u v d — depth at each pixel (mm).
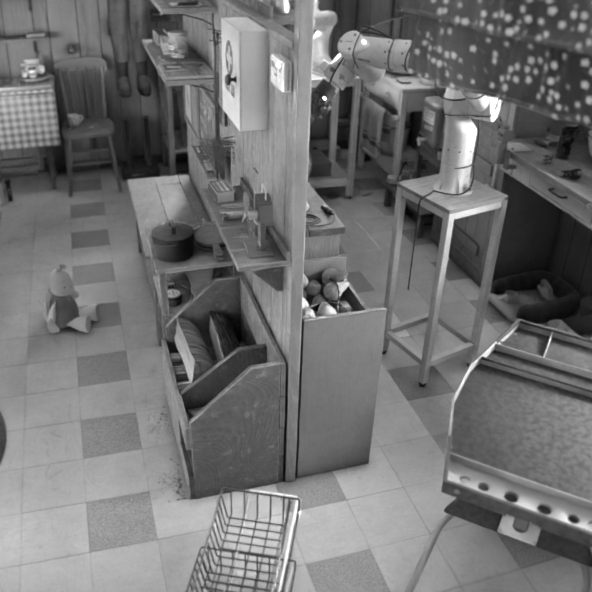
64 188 4887
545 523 1449
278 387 2285
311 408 2385
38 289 3661
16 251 4032
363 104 5099
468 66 1346
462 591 2135
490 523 2252
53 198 4727
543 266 3852
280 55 1854
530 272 3727
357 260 4057
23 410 2815
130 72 4964
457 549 2279
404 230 4437
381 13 5292
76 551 2219
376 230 4422
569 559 2244
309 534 2322
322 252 2596
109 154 5229
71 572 2147
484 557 2251
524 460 1634
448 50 1363
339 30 5130
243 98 2045
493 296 3652
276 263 2033
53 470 2531
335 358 2302
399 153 4671
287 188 1994
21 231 4266
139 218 3406
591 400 1838
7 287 3669
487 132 3539
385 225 4492
